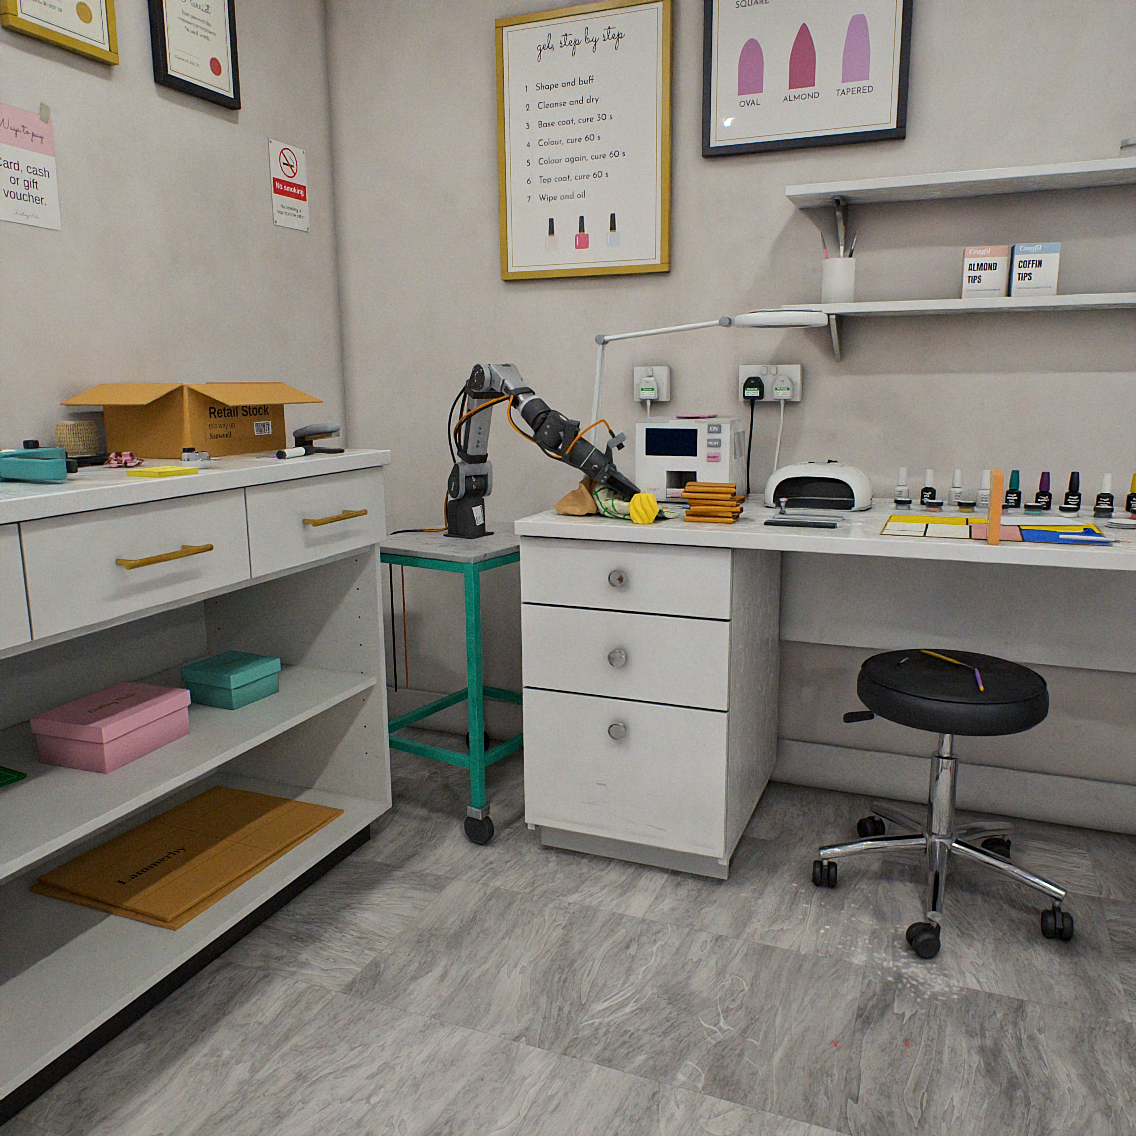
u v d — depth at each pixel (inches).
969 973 66.80
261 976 67.19
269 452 77.93
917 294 85.68
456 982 66.32
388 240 104.88
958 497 83.42
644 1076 57.24
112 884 70.84
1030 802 89.28
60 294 75.28
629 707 77.03
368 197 104.86
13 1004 58.36
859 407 89.31
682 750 75.93
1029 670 73.40
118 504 54.25
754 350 92.03
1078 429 82.76
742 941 70.83
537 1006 63.71
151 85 82.14
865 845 76.52
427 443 107.64
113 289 79.89
